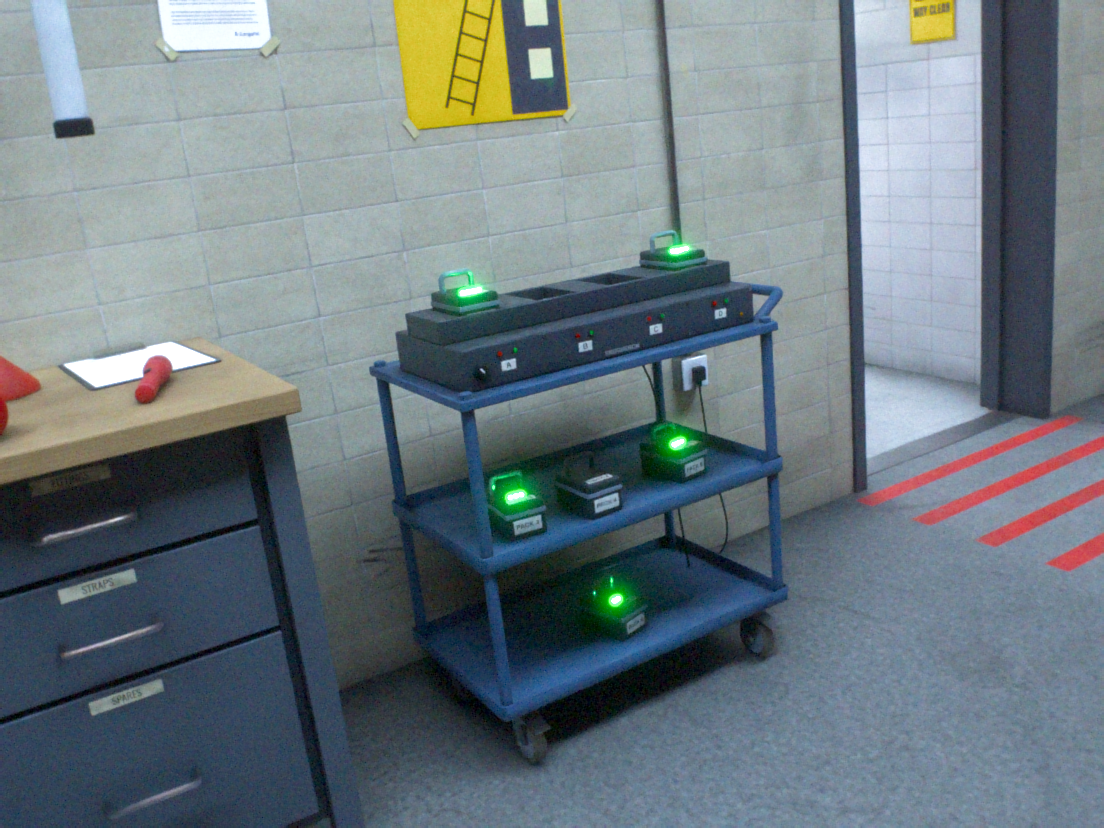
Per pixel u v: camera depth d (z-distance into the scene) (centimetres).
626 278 216.8
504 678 196.7
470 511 221.5
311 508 230.2
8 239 188.1
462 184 235.0
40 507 144.3
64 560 147.4
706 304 210.0
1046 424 368.4
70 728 152.1
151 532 153.3
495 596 191.9
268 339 217.9
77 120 124.1
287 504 163.5
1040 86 343.5
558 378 189.5
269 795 171.8
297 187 215.2
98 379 176.4
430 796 200.0
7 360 173.7
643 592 244.9
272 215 213.4
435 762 210.8
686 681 230.5
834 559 282.0
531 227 246.7
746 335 212.0
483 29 230.4
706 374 278.2
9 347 191.6
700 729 212.1
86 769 154.5
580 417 264.8
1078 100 352.7
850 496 324.0
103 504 148.9
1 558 142.7
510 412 253.5
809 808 184.6
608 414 269.3
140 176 198.3
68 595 148.5
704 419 278.4
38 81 185.7
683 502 211.4
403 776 207.2
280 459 161.5
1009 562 268.4
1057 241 360.8
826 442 315.6
